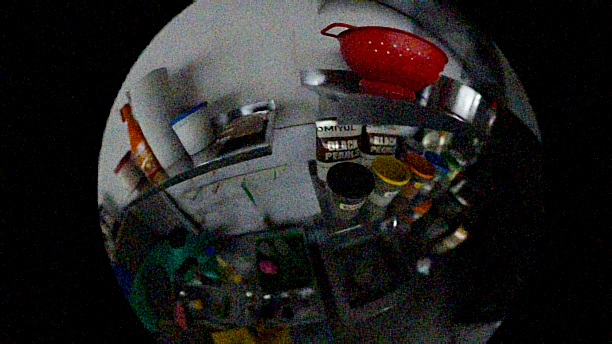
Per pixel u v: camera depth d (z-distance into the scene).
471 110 0.155
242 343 0.292
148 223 0.335
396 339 0.630
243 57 0.181
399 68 0.118
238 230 0.739
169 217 0.409
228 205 0.550
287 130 0.387
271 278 0.589
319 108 0.342
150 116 0.072
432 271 0.569
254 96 0.275
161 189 0.136
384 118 0.124
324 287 1.179
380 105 0.111
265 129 0.211
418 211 0.740
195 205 0.473
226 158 0.164
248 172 0.457
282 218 0.756
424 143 0.458
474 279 0.767
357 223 0.357
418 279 0.558
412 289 0.524
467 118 0.178
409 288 0.533
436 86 0.205
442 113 0.128
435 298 0.859
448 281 0.952
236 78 0.218
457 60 0.186
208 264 0.314
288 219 0.783
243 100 0.272
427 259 0.587
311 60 0.242
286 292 0.547
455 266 1.061
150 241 0.327
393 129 0.383
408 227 0.818
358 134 0.370
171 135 0.141
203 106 0.146
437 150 0.512
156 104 0.073
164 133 0.122
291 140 0.418
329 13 0.130
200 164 0.151
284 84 0.277
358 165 0.328
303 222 0.860
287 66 0.240
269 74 0.243
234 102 0.265
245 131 0.183
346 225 0.354
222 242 0.708
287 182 0.555
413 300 0.936
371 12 0.119
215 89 0.212
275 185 0.548
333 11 0.125
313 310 0.483
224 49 0.139
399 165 0.336
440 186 0.449
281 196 0.611
